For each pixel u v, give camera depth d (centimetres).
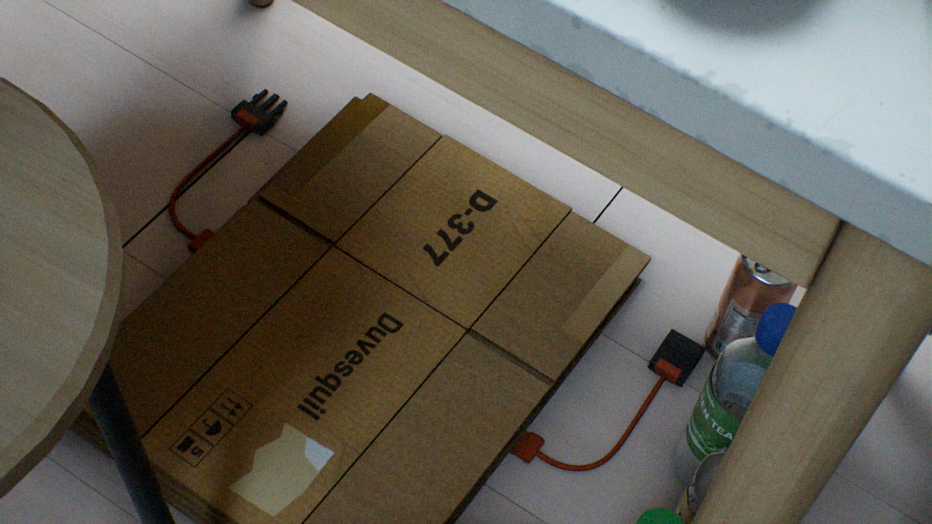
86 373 61.1
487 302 117.7
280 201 121.6
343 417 109.1
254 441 106.8
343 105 133.5
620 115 46.6
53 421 59.4
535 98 48.4
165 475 104.9
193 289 114.7
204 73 133.8
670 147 46.3
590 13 38.4
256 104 132.2
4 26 134.3
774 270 47.3
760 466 53.0
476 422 110.4
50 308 62.3
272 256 117.8
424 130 128.9
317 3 51.8
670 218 129.9
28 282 63.0
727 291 114.2
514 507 109.6
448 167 126.4
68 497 105.4
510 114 49.7
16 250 64.0
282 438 107.3
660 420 116.2
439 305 116.9
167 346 111.1
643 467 113.2
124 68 132.9
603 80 39.4
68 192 66.4
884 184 36.1
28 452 58.5
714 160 45.5
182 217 122.9
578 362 118.7
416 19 49.3
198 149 127.9
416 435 109.0
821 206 37.8
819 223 44.7
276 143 129.5
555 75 47.1
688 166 46.4
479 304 117.5
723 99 37.3
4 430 58.3
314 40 138.4
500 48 47.8
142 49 134.7
